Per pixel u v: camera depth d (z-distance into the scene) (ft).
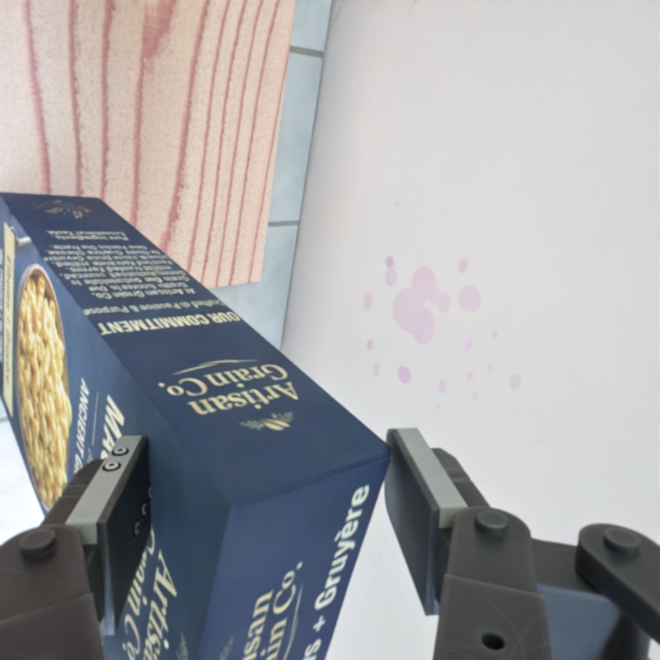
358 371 1.083
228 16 0.878
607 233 0.672
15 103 0.751
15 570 0.253
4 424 0.947
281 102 1.004
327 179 1.073
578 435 0.740
